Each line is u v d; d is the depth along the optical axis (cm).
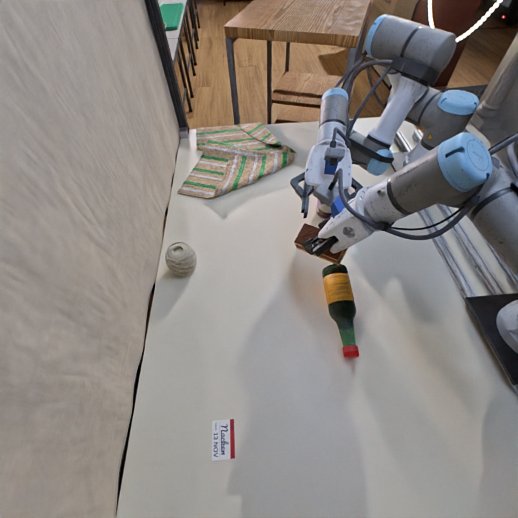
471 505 43.8
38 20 35.5
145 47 75.5
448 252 69.8
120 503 44.9
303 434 49.7
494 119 199.5
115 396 47.3
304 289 66.7
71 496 35.2
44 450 31.8
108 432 44.7
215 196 84.8
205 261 72.1
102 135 49.0
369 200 41.4
